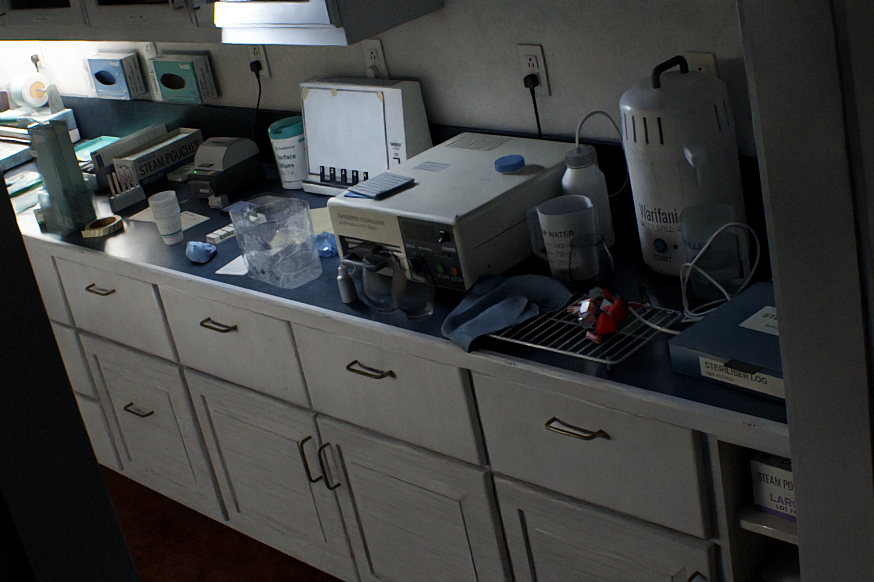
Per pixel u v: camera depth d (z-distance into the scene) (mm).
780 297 1772
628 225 2883
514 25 2978
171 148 3948
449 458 2737
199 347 3275
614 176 2926
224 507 3575
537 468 2522
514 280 2617
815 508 1866
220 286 3050
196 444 3510
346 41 2937
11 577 917
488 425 2575
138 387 3625
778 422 2043
